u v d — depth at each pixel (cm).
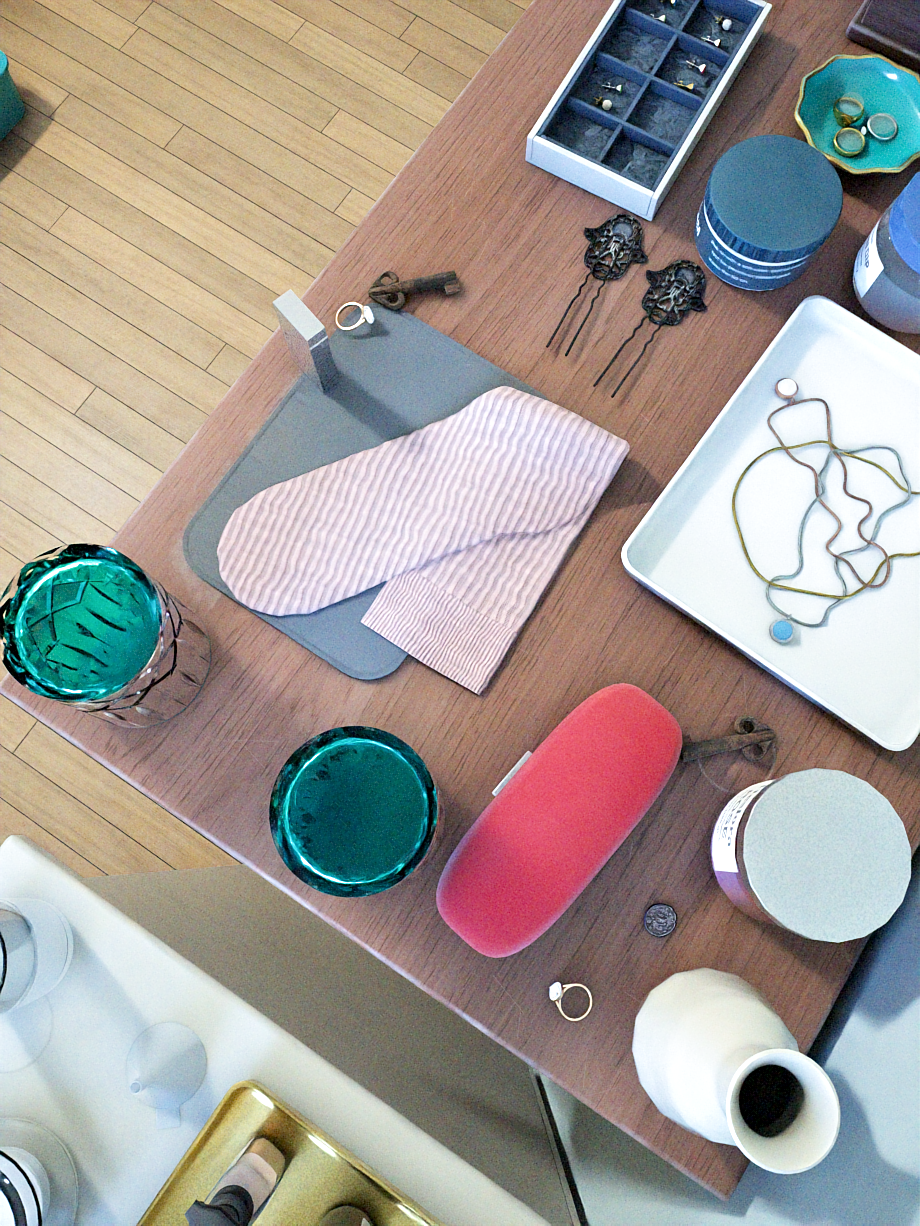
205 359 154.5
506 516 56.8
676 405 59.8
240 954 78.5
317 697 55.4
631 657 56.0
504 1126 80.7
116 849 136.7
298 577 56.2
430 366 59.9
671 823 53.9
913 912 52.9
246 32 169.1
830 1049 52.4
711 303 61.4
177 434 151.4
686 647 56.2
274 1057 60.2
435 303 61.3
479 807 54.0
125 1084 59.7
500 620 56.1
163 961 61.4
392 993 104.1
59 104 165.5
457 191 63.2
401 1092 70.7
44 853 63.8
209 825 53.7
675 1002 44.4
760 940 52.4
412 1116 60.9
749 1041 39.7
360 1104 59.6
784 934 52.5
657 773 50.3
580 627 56.4
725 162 58.3
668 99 64.1
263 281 157.8
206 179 162.2
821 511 57.8
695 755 53.8
